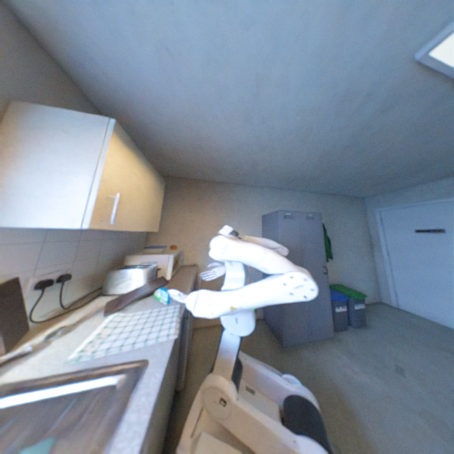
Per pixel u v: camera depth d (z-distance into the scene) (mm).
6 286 399
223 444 441
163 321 505
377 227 2065
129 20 423
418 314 1617
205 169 1390
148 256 952
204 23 427
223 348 543
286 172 1426
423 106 684
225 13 407
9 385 289
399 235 1823
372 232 2123
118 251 969
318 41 462
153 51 495
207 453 422
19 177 387
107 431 225
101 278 827
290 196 1926
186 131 879
